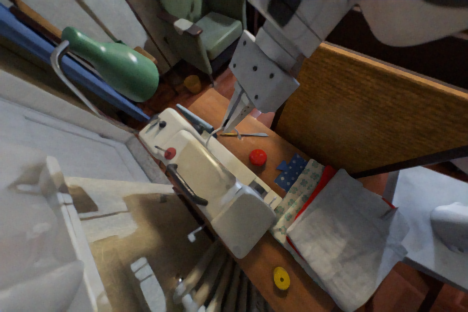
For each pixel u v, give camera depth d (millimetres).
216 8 1419
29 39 707
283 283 337
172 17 1188
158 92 1759
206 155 234
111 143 1333
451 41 244
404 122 250
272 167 456
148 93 373
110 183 701
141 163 1423
